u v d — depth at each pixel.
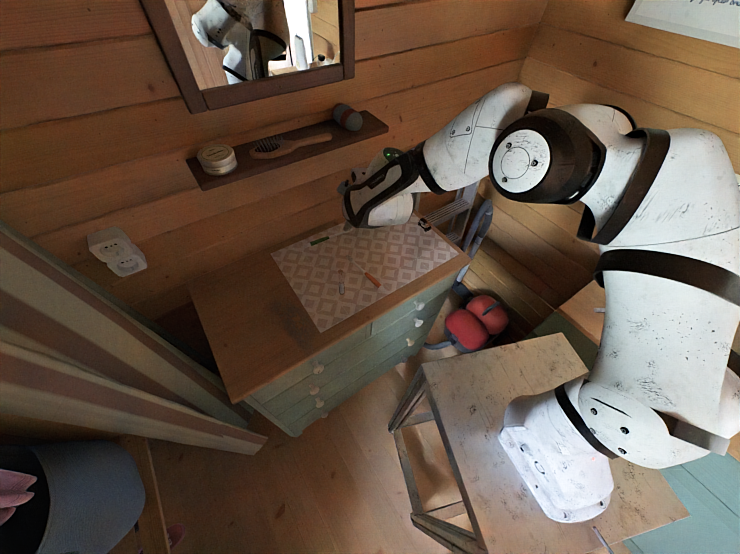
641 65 0.823
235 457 1.337
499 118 0.389
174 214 0.721
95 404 0.465
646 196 0.287
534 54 1.022
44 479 0.996
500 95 0.388
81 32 0.449
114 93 0.515
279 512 1.225
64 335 0.446
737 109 0.723
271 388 0.789
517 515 0.537
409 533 1.198
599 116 0.321
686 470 0.809
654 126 0.854
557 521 0.534
